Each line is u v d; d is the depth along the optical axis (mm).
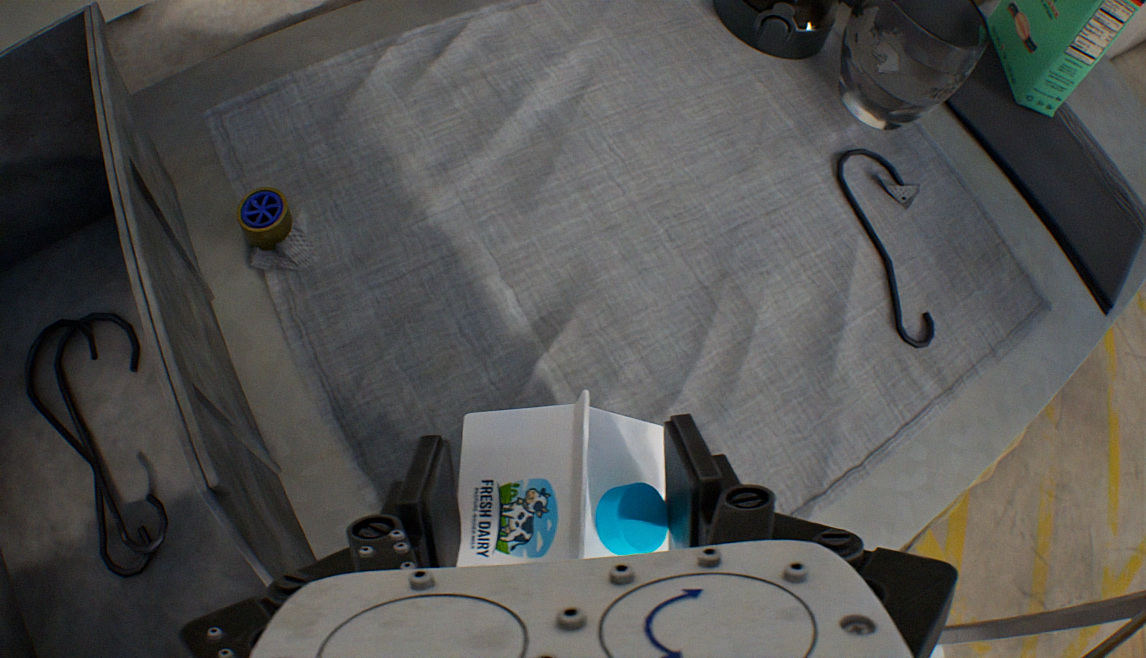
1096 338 347
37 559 237
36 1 240
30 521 244
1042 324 345
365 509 273
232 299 303
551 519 183
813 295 333
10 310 282
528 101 364
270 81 355
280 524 222
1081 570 1157
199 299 267
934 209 367
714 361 313
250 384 288
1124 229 386
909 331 331
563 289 320
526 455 194
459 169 342
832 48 412
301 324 301
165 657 231
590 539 181
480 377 300
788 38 380
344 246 319
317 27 376
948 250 356
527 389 300
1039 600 1125
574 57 381
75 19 211
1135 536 1197
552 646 90
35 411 264
